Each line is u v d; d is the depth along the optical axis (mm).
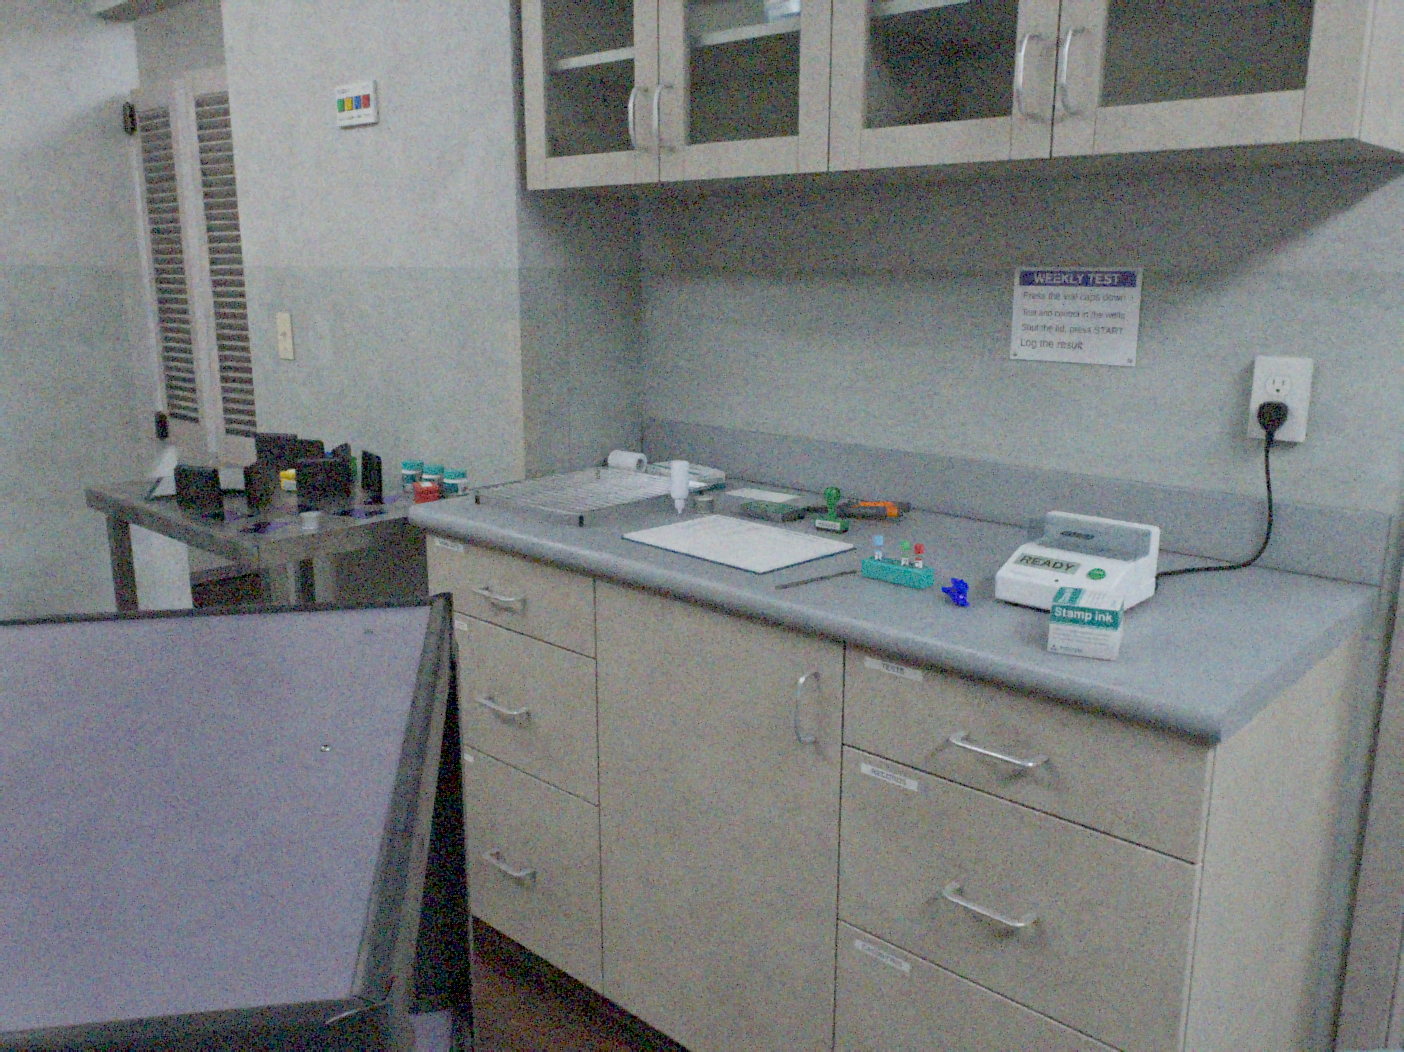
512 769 2035
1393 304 1520
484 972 2210
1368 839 1634
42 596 3484
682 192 2189
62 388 3439
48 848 563
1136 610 1463
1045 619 1426
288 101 2685
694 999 1797
